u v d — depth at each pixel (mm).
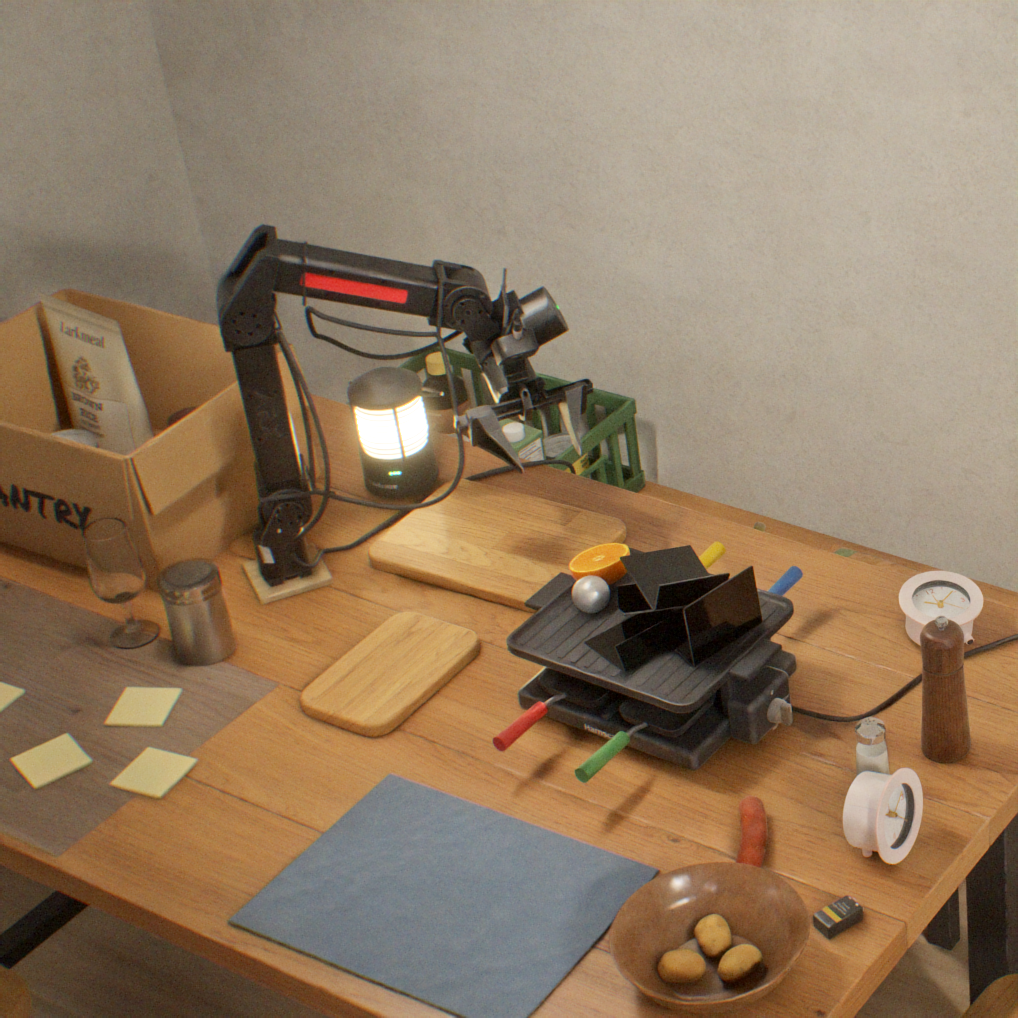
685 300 3324
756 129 3084
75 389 2974
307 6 3409
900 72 2912
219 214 3777
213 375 2976
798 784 2430
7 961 3144
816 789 2423
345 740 2520
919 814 2345
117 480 2676
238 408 2799
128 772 2475
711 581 2490
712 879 2241
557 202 3354
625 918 2189
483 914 2272
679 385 3424
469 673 2615
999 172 2914
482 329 2648
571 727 2525
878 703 2543
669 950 2211
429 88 3367
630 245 3323
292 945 2244
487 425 2618
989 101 2864
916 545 3344
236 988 3248
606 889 2297
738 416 3394
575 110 3238
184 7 3552
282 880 2324
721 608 2444
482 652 2648
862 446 3295
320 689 2568
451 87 3342
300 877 2327
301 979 2212
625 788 2435
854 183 3046
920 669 2593
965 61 2851
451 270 2655
